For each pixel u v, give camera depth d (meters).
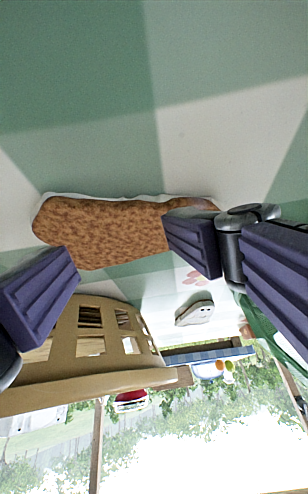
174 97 0.067
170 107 0.069
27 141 0.073
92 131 0.072
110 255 0.120
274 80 0.067
